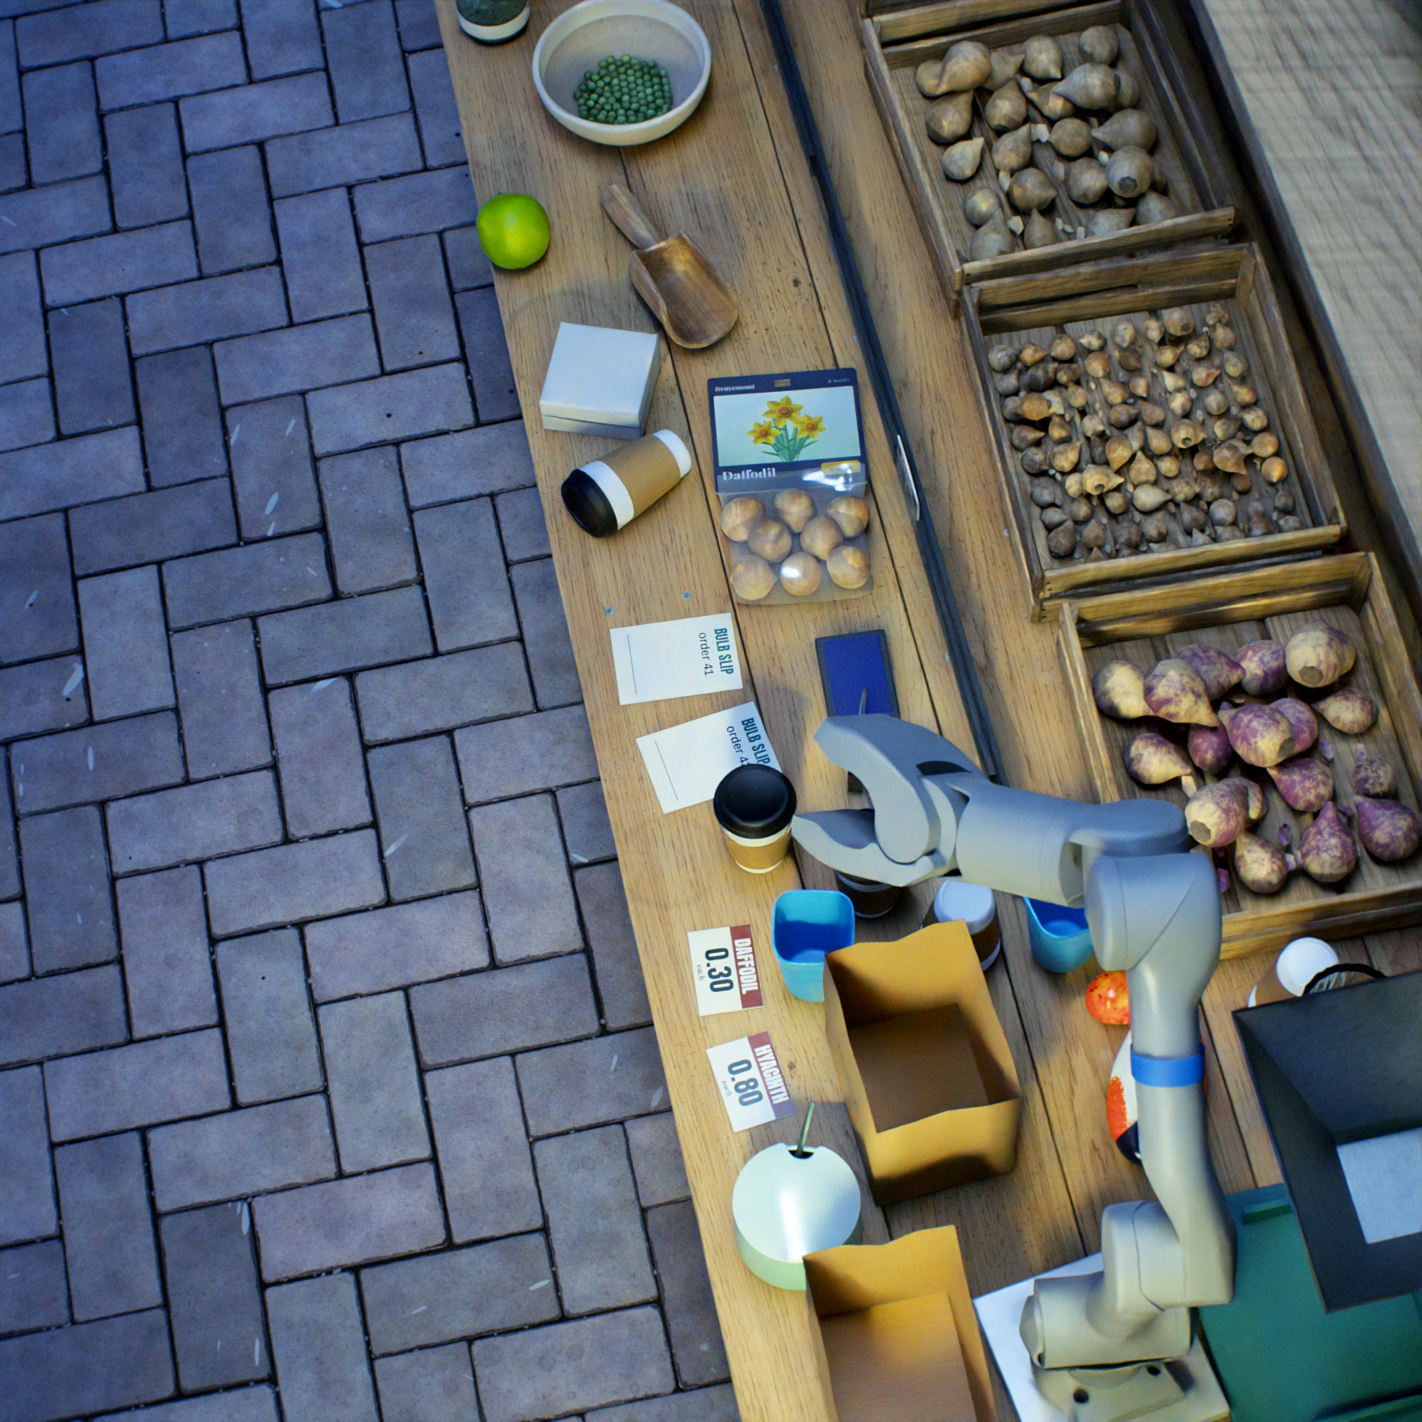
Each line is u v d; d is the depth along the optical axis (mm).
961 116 2699
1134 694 2398
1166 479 2548
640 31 2782
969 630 2496
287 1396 3060
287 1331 3094
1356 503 2539
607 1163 3167
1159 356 2590
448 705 3444
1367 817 2337
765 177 2736
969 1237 2244
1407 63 1651
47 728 3455
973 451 2581
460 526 3559
